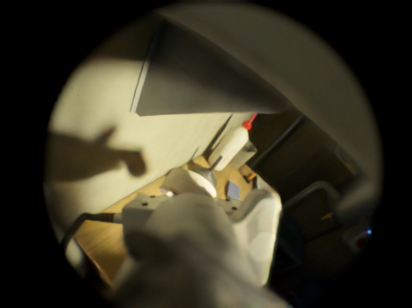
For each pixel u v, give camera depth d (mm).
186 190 219
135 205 143
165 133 326
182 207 95
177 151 456
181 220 79
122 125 211
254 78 125
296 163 1250
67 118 135
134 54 146
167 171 519
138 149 289
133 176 352
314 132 1100
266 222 118
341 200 935
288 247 1194
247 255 121
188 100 162
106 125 187
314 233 1394
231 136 589
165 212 93
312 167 1199
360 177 876
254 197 119
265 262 121
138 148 287
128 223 137
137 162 321
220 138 785
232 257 58
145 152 318
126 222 136
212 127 548
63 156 161
